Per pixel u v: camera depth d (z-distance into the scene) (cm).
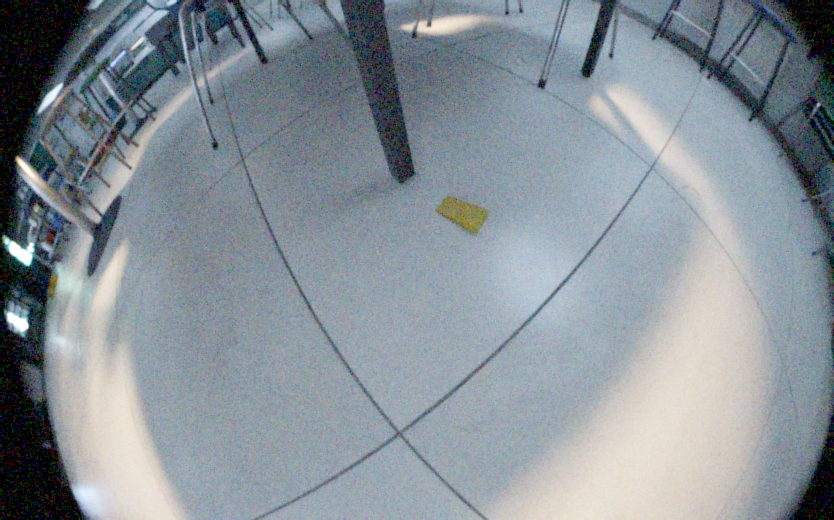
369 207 38.7
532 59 56.4
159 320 33.1
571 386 27.6
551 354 29.4
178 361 30.0
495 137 43.2
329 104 51.3
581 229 35.5
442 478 24.5
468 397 28.2
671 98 52.7
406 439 26.6
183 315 33.4
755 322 25.8
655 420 24.1
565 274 33.1
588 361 28.6
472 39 62.6
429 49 59.9
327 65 61.5
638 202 37.0
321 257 36.0
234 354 30.8
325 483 24.1
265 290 34.5
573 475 23.0
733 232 33.7
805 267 26.3
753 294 28.0
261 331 32.1
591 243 34.5
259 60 77.7
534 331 30.6
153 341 31.4
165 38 105.6
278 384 29.2
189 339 31.6
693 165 40.9
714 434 20.4
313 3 131.9
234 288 34.9
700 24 57.7
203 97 73.8
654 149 42.3
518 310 31.7
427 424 27.2
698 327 28.0
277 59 72.8
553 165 40.3
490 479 24.0
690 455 20.2
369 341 31.2
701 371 25.3
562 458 24.2
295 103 53.7
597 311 30.9
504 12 77.6
